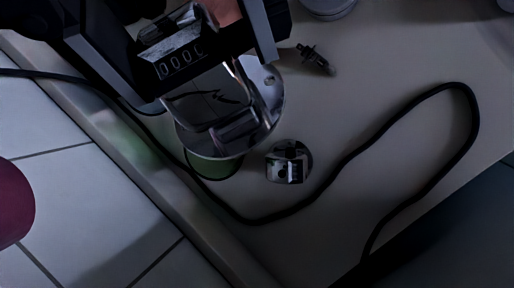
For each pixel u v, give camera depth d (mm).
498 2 331
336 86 393
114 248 333
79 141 406
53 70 441
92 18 106
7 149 332
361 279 308
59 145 380
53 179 342
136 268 334
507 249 360
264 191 437
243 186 443
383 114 386
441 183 384
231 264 409
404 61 372
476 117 359
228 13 383
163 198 412
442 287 384
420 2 359
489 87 357
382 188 400
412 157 386
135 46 131
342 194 413
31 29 93
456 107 367
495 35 349
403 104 379
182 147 455
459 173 378
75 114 421
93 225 335
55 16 93
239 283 406
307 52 380
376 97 385
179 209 414
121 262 327
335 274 433
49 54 461
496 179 475
